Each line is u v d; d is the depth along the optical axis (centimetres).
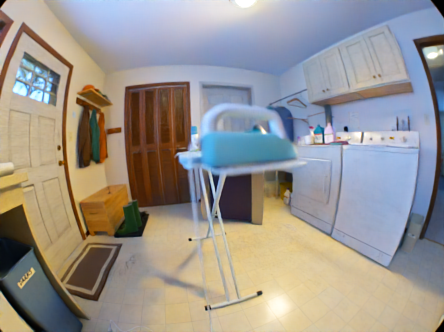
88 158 136.0
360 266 65.6
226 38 153.9
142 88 207.9
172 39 144.8
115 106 198.3
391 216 55.4
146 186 230.3
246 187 164.7
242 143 30.3
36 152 63.2
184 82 222.6
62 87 86.7
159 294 73.0
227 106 31.9
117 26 91.8
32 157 58.3
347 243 92.8
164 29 121.8
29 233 25.4
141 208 229.9
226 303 66.1
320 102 165.3
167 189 241.1
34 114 55.3
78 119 129.1
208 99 250.9
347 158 97.1
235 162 29.6
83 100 127.7
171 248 128.3
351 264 72.1
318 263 87.3
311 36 124.7
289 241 125.6
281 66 225.6
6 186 14.9
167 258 113.1
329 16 77.6
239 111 32.7
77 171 129.9
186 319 55.7
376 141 96.8
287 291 70.0
